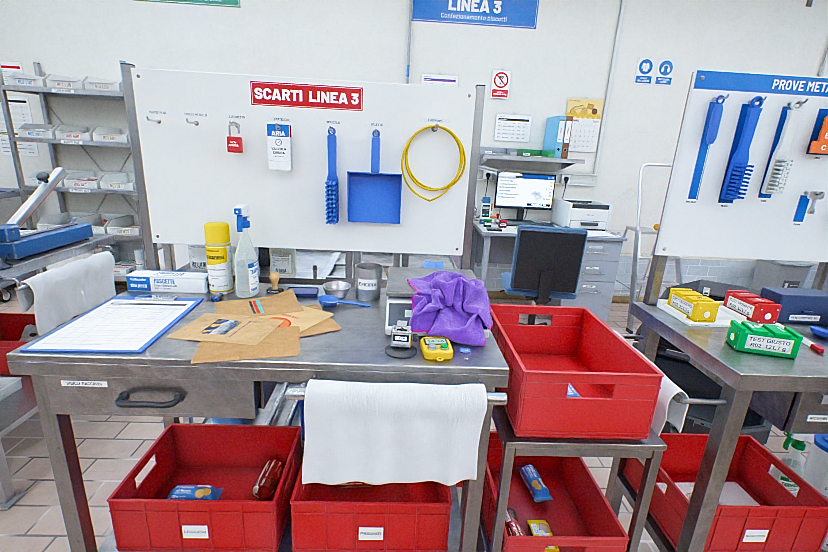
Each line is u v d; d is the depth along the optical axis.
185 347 0.904
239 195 1.230
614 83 3.544
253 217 1.249
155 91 1.145
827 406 0.987
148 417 2.094
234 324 1.017
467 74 3.485
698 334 1.116
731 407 0.977
